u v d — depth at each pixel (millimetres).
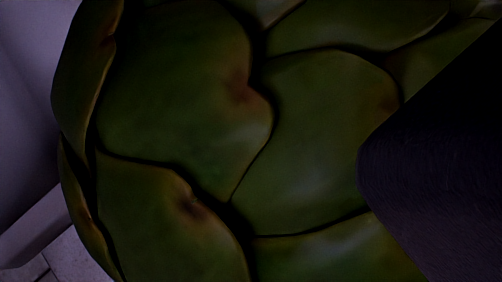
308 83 122
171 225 135
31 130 887
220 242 131
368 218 124
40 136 891
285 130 123
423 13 122
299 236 128
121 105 137
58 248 892
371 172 50
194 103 127
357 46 122
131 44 143
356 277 128
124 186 140
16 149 849
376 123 120
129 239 144
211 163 129
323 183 122
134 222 141
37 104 908
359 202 124
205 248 132
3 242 731
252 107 123
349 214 126
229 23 125
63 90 154
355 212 126
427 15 121
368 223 124
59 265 890
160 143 133
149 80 133
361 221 124
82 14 155
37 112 905
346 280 128
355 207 125
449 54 122
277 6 125
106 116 140
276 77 124
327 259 127
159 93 130
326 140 121
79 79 149
